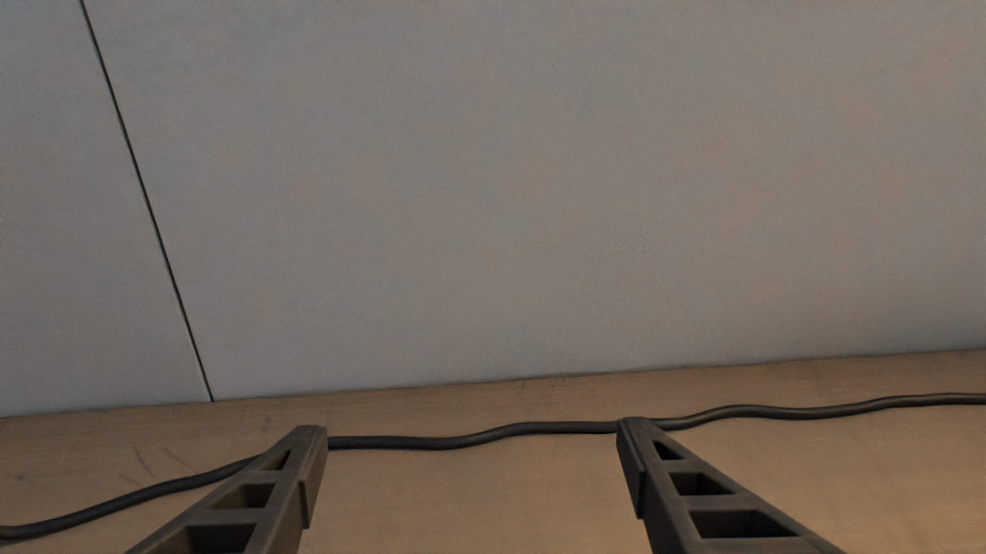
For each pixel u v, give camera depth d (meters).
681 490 0.121
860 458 0.388
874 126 0.353
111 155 0.321
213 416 0.405
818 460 0.387
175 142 0.321
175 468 0.378
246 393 0.417
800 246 0.394
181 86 0.306
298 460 0.124
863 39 0.325
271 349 0.399
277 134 0.323
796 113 0.344
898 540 0.352
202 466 0.379
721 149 0.352
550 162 0.346
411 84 0.316
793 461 0.386
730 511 0.109
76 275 0.357
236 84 0.308
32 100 0.303
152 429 0.397
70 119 0.310
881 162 0.366
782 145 0.354
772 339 0.435
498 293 0.392
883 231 0.393
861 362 0.443
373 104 0.319
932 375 0.435
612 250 0.382
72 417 0.403
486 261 0.378
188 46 0.296
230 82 0.307
